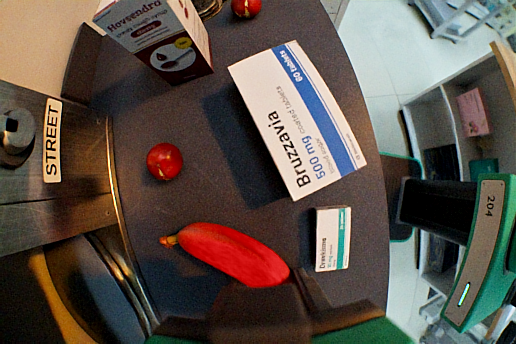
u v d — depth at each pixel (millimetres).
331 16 498
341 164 147
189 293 198
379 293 183
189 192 198
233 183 195
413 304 1027
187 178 198
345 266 170
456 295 173
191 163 198
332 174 148
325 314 73
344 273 186
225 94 196
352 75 187
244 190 194
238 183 194
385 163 821
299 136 149
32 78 95
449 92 586
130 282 190
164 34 114
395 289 1046
